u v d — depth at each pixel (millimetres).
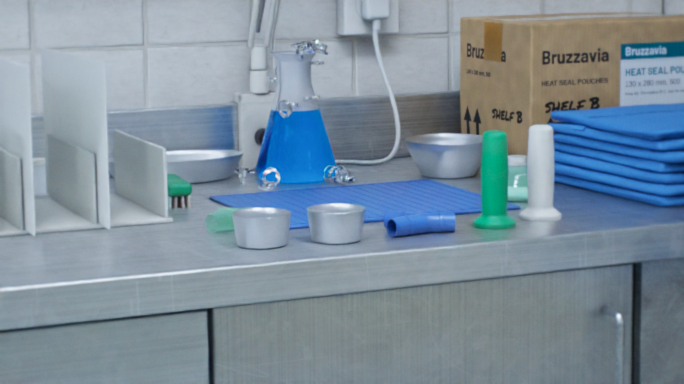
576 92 2212
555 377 1832
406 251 1706
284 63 2160
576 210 1928
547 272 1810
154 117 2227
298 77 2159
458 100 2409
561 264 1783
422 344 1759
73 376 1608
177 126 2242
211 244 1744
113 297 1585
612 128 2006
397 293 1738
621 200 1995
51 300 1560
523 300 1802
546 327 1819
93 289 1576
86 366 1612
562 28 2190
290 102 2145
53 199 2000
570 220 1863
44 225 1833
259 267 1642
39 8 2167
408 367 1756
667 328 1888
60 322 1567
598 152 2053
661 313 1882
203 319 1654
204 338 1657
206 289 1622
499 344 1797
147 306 1600
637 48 2241
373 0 2298
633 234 1816
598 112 2124
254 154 2275
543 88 2191
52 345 1595
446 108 2403
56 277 1587
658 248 1831
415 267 1712
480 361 1791
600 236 1799
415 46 2394
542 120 2197
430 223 1788
